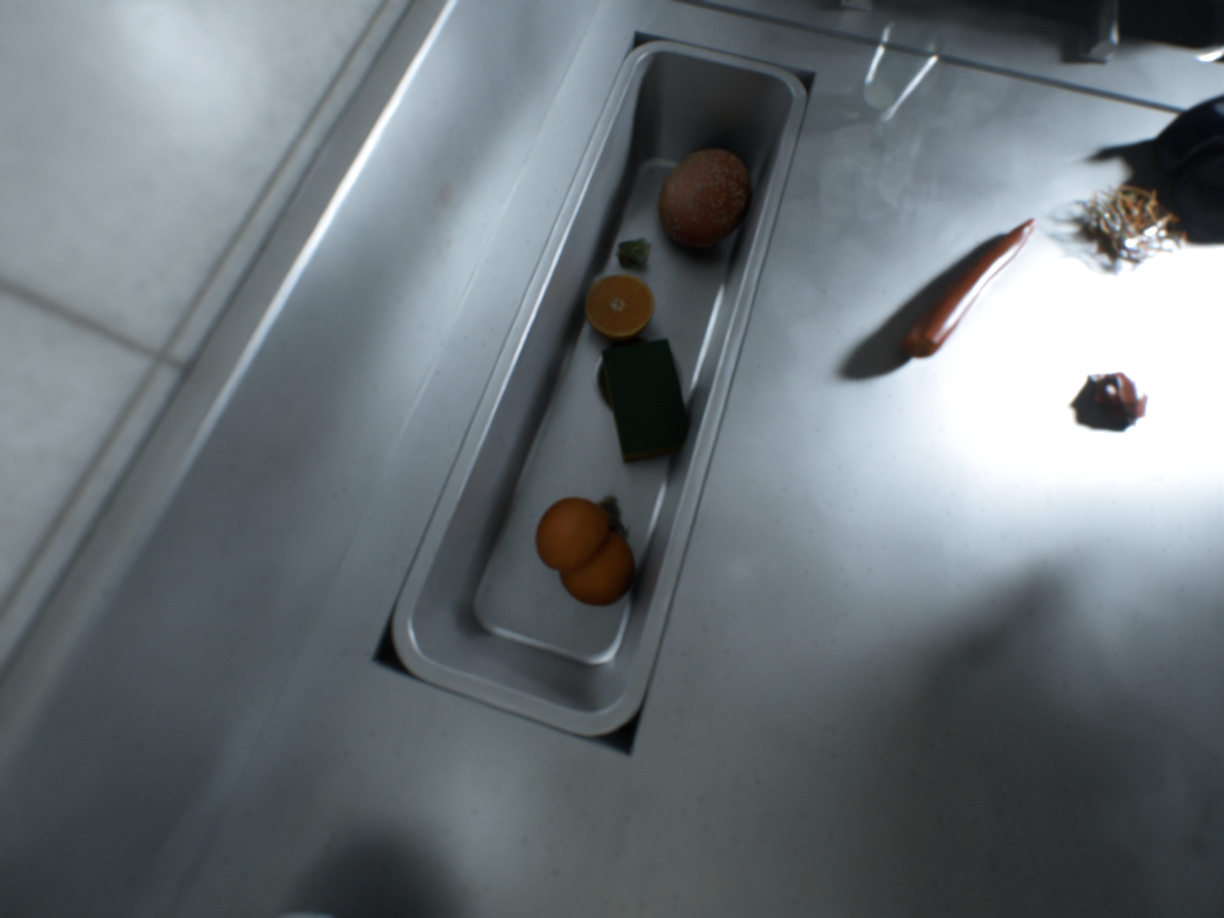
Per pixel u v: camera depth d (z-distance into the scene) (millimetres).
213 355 199
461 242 339
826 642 300
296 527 260
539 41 362
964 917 262
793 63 431
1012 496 325
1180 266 375
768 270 373
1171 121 392
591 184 408
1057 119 415
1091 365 352
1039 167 401
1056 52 436
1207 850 271
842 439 336
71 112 142
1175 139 395
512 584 422
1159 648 300
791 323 360
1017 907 264
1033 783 280
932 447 334
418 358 329
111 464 181
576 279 443
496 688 293
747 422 339
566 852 270
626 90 427
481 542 396
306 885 265
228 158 190
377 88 238
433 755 282
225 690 245
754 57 433
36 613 172
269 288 207
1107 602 307
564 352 473
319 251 220
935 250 378
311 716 288
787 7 450
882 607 306
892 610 305
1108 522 321
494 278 370
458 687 293
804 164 400
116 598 176
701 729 287
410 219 276
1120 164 402
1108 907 264
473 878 266
